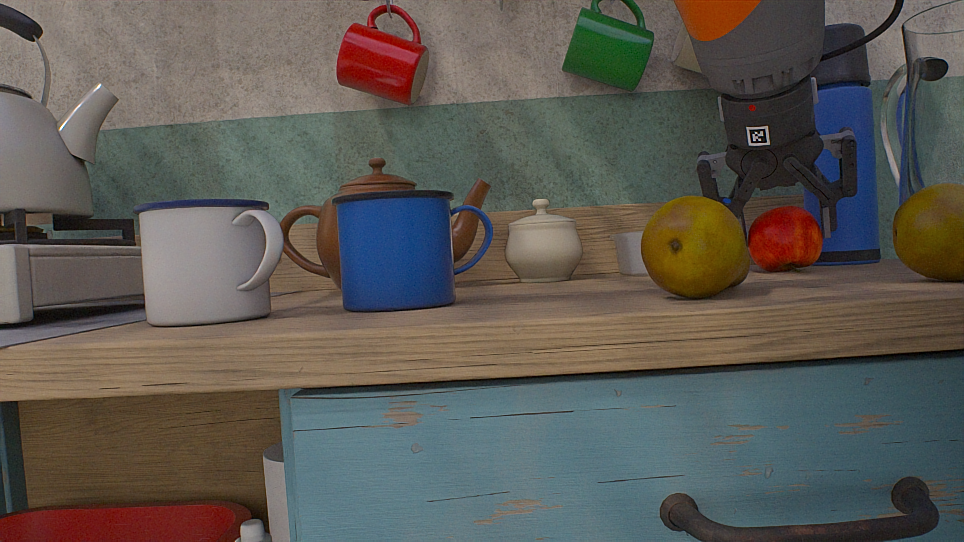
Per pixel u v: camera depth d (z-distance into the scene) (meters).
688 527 0.325
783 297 0.366
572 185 0.869
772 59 0.492
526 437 0.347
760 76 0.504
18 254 0.458
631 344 0.332
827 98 0.691
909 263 0.403
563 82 0.865
